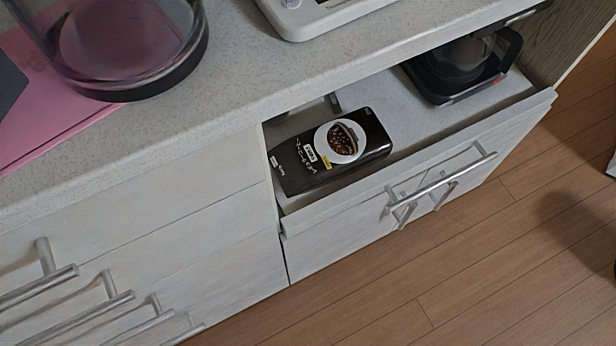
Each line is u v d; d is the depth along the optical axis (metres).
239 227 0.558
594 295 1.144
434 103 0.789
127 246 0.445
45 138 0.312
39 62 0.342
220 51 0.350
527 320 1.115
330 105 0.794
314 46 0.354
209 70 0.342
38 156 0.308
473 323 1.110
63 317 0.525
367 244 1.196
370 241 1.103
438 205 0.904
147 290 0.591
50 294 0.452
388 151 0.712
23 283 0.404
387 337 1.093
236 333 1.092
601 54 1.497
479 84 0.784
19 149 0.308
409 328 1.103
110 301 0.450
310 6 0.349
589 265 1.179
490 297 1.139
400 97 0.804
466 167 0.742
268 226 0.611
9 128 0.315
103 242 0.413
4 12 0.365
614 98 1.418
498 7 0.385
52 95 0.328
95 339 0.667
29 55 0.344
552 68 0.781
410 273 1.163
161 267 0.543
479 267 1.173
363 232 0.965
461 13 0.372
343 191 0.702
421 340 1.091
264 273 0.837
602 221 1.234
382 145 0.698
